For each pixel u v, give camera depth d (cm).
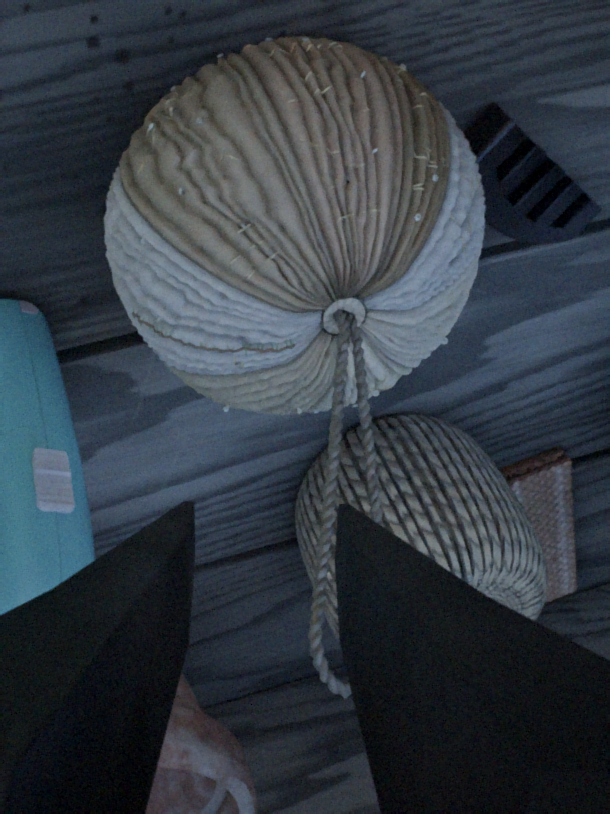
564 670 9.2
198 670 42.4
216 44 25.5
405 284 22.1
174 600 12.6
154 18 24.6
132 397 32.0
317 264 21.1
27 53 24.2
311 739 42.8
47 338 27.2
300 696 44.3
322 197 20.8
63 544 21.8
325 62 21.8
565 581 44.6
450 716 9.4
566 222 31.0
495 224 30.1
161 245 21.9
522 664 9.3
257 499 36.7
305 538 34.9
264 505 37.1
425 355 24.7
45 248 27.7
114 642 9.8
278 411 24.7
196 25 25.0
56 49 24.4
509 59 28.2
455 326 34.2
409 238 21.6
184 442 33.9
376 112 21.6
